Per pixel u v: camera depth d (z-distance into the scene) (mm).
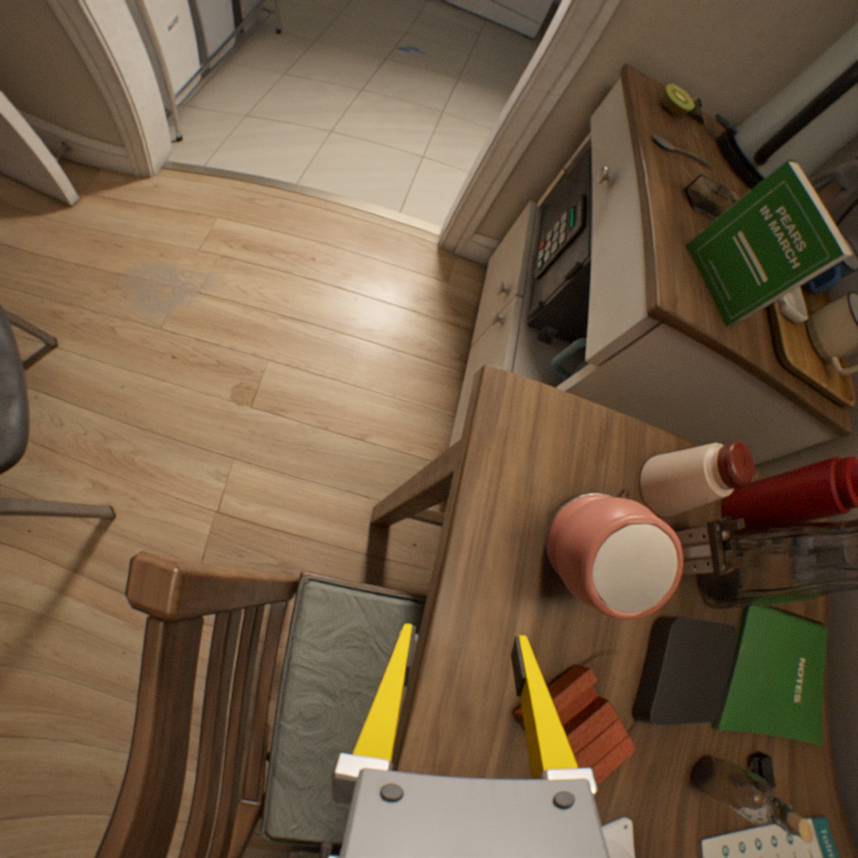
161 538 953
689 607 422
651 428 460
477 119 1594
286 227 1235
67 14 748
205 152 1226
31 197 1021
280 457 1081
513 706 351
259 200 1233
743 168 608
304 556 1041
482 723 340
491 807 99
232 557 993
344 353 1190
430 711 333
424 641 350
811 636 459
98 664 821
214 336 1102
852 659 464
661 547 279
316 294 1208
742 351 471
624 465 438
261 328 1143
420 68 1621
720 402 586
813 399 510
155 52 920
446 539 376
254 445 1070
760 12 558
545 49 679
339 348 1189
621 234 567
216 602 273
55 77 872
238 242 1182
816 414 522
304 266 1219
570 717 350
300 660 562
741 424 625
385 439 1164
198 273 1128
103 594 871
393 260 1301
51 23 778
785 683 428
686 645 378
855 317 459
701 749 387
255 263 1181
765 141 564
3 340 561
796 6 551
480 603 366
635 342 520
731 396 564
